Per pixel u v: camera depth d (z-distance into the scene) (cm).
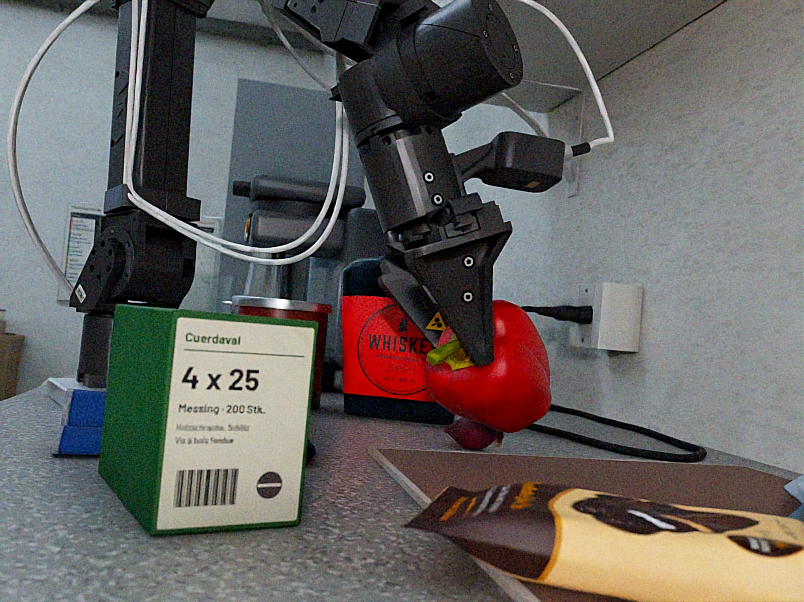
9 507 29.8
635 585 23.1
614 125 93.0
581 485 43.1
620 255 88.4
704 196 73.5
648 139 84.8
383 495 37.7
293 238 90.2
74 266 453.0
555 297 105.1
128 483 31.0
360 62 46.2
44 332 450.8
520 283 118.3
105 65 461.7
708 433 69.4
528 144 47.7
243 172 269.4
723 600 22.3
